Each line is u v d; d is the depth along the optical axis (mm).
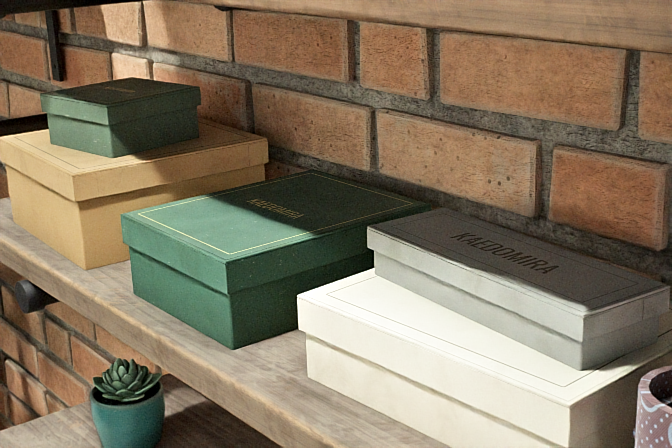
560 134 767
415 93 870
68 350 1665
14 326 1881
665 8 372
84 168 904
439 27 466
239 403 695
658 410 483
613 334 565
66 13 1382
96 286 879
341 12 518
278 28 1002
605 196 734
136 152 953
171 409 1254
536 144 779
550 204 778
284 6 555
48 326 1714
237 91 1086
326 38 946
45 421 1236
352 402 661
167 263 789
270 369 712
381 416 642
